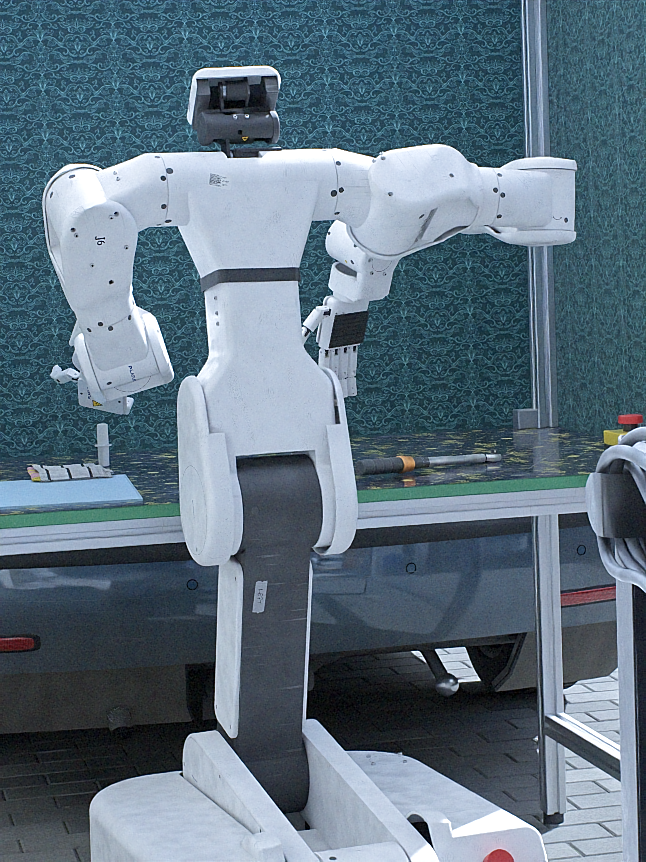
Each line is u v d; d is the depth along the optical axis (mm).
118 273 2983
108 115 3937
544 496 3381
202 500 2964
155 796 3086
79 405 3967
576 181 3990
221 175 2992
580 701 5273
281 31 4004
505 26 4112
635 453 1014
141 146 3957
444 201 3059
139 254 3972
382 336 4101
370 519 3313
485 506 3368
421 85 4080
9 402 3935
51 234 3055
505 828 2857
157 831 2905
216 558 2975
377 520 3316
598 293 3917
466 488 3337
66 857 4121
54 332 3945
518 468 3497
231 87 3042
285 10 4003
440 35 4081
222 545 2957
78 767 4814
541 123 4109
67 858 4114
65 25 3905
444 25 4082
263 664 3065
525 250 4158
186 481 3032
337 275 3393
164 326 3994
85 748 4996
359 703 5348
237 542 2980
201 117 3031
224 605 3085
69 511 3186
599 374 3937
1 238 3907
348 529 3015
